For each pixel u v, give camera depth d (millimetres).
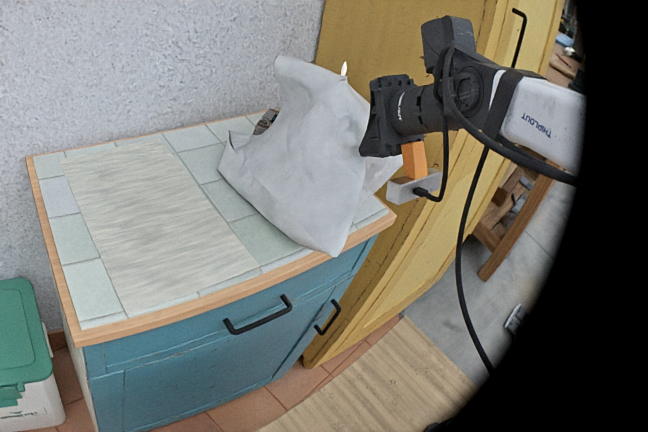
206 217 629
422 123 376
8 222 875
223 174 696
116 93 806
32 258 950
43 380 687
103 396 600
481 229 1181
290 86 639
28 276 978
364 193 579
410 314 1104
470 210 866
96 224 621
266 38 857
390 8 662
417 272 897
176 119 880
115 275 533
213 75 857
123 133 855
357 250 632
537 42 596
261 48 865
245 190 634
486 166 745
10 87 734
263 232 596
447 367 337
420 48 607
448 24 333
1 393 658
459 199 745
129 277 530
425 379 335
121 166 749
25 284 899
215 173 730
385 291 803
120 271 540
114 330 463
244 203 657
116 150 792
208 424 895
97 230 610
